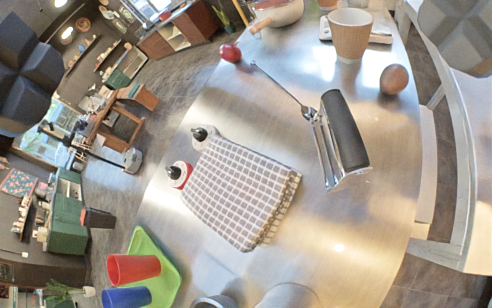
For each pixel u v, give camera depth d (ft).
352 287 0.434
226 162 0.815
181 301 0.728
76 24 8.617
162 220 1.120
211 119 1.360
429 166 1.404
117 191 6.567
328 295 0.466
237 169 0.768
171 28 9.800
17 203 3.905
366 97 0.806
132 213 5.276
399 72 0.575
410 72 0.679
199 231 0.940
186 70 8.430
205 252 0.852
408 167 0.536
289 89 1.119
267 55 1.430
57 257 3.954
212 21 8.465
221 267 0.765
